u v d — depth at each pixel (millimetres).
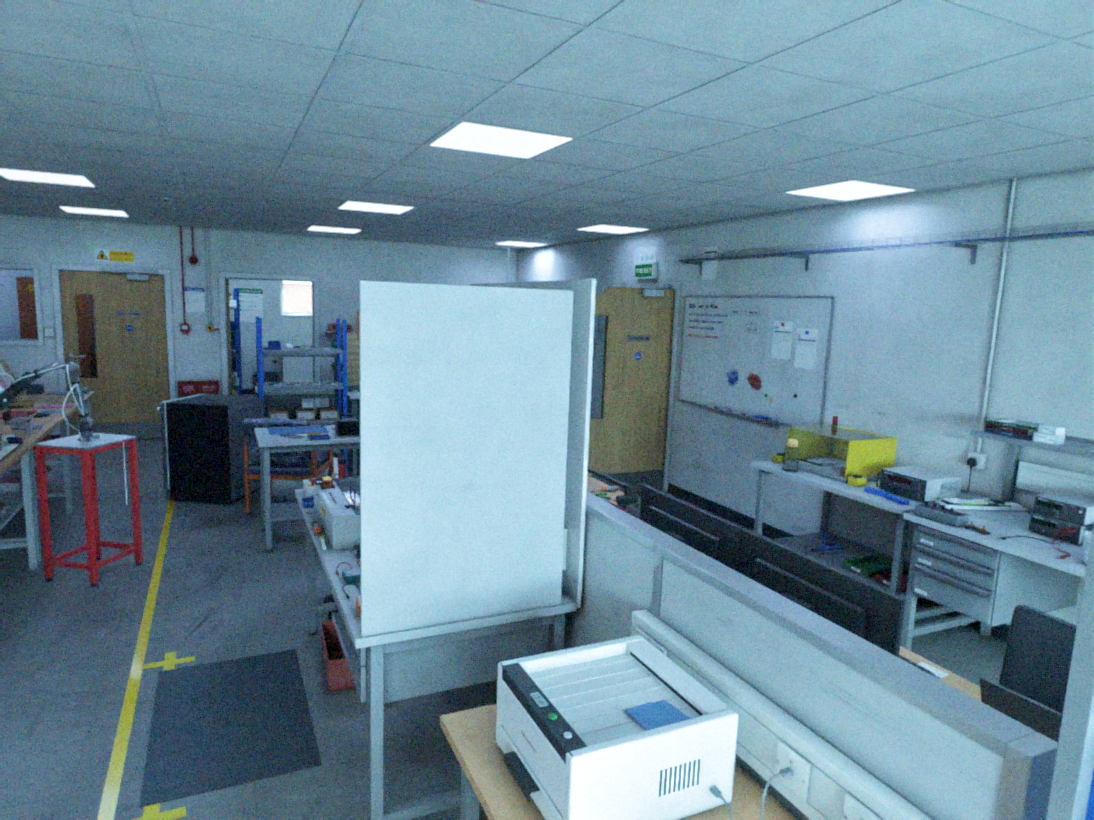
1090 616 1002
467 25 2029
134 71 2558
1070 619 3718
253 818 2455
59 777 2625
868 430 4838
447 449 2144
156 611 4014
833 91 2504
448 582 2214
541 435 2273
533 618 2396
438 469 2142
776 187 4447
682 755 1463
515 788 1570
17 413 5279
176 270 8505
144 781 2615
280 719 3029
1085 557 2982
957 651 3884
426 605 2194
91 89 2820
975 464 4100
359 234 8766
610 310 6536
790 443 4539
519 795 1548
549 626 2696
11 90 2877
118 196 6027
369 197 5539
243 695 3199
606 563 2277
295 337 13105
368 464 2048
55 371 8144
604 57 2248
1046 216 3761
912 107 2658
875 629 1661
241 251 8773
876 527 4804
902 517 3807
